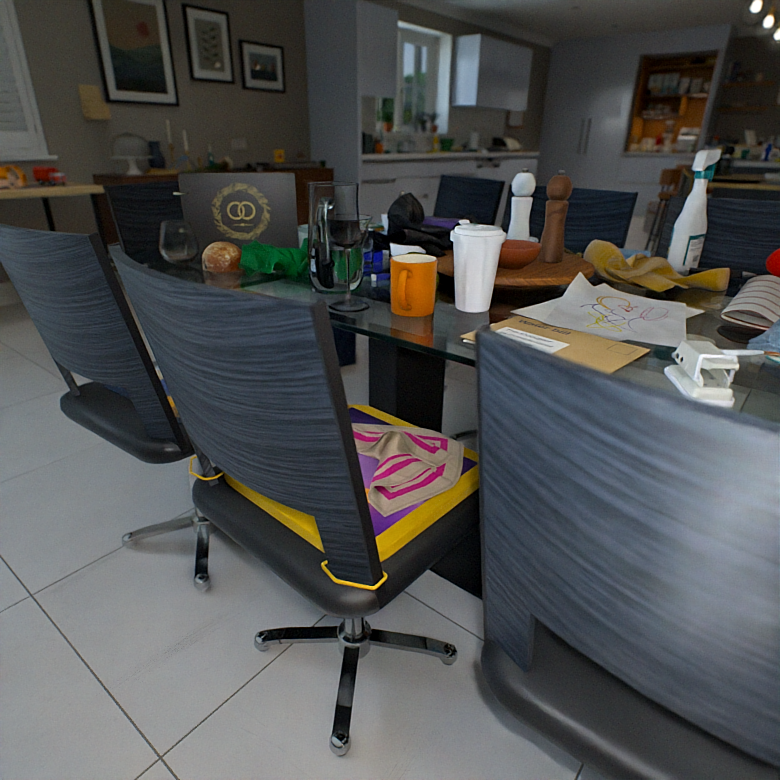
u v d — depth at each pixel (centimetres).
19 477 178.5
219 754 98.6
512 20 692.9
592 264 117.7
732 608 36.6
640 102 799.9
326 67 485.3
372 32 504.0
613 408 35.5
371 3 493.7
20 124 344.1
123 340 97.0
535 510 47.2
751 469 30.8
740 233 152.9
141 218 188.6
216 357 61.3
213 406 68.5
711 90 720.8
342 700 103.5
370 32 502.1
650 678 45.9
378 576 72.7
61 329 103.1
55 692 109.4
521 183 120.2
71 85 359.5
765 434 29.3
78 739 100.9
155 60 393.7
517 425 44.2
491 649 66.2
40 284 97.4
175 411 121.6
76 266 90.1
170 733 102.1
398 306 93.3
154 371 101.1
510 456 46.9
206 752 98.9
